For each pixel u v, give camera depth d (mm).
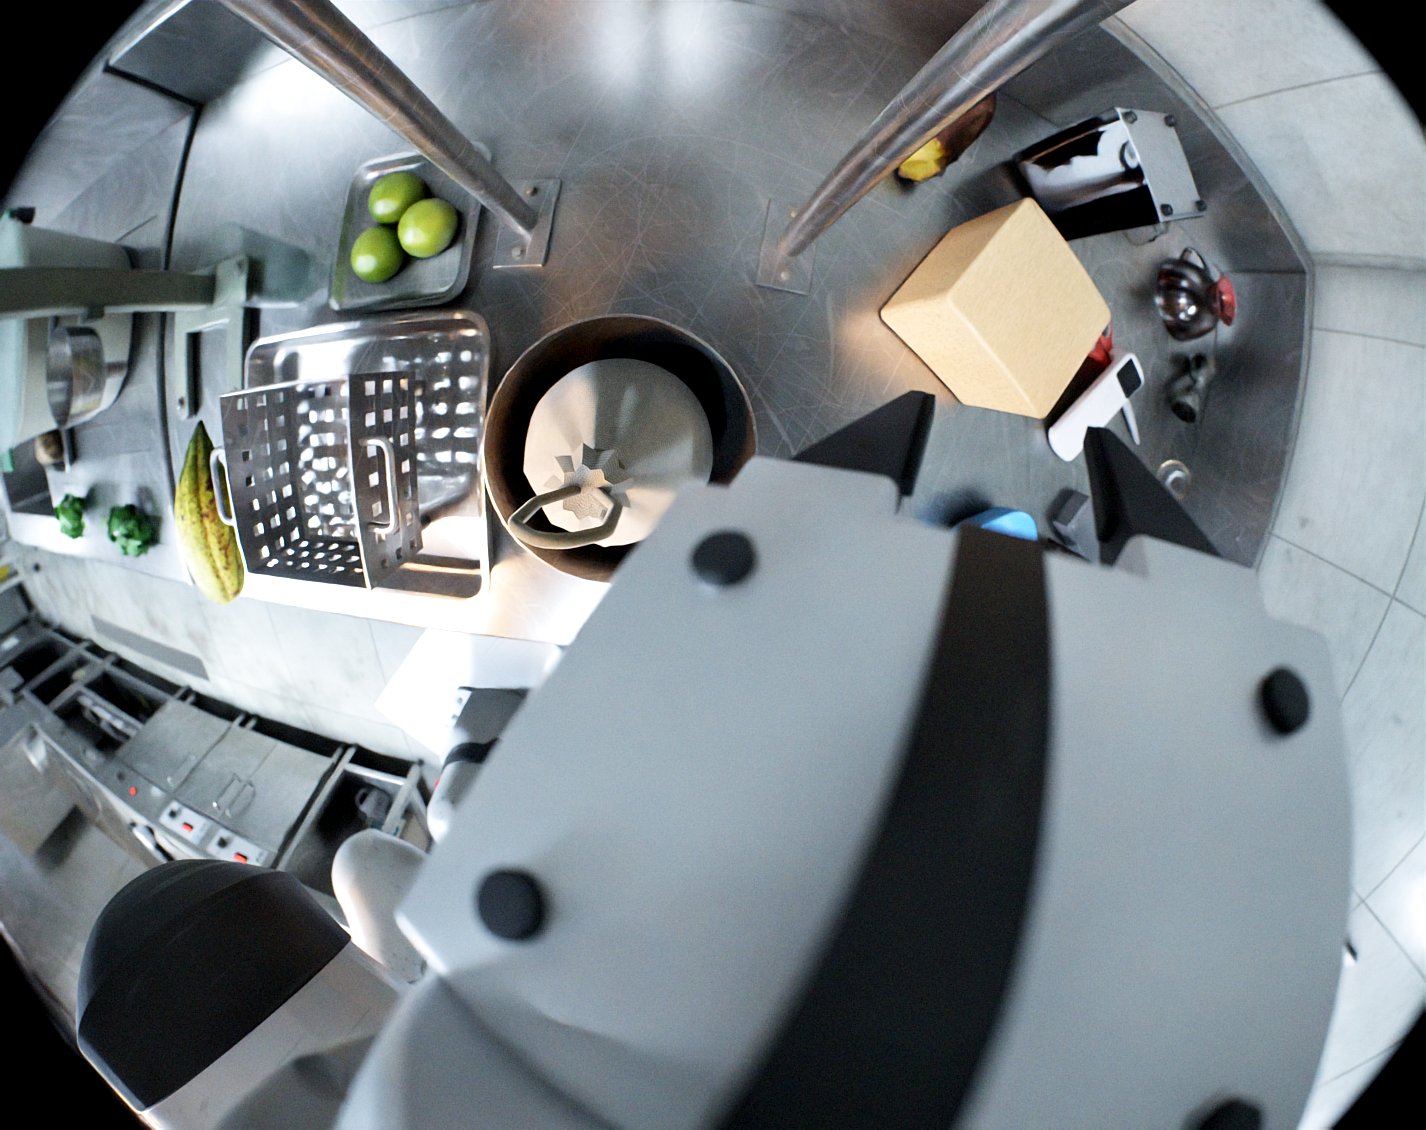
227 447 185
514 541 367
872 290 315
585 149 239
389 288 256
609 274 289
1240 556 345
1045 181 239
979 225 240
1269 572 311
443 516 346
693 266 295
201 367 225
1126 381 325
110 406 184
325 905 791
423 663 571
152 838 545
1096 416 350
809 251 292
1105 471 57
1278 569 296
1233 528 356
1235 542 353
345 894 243
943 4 137
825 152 259
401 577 345
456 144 124
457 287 261
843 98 234
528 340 301
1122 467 54
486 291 278
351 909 240
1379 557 147
